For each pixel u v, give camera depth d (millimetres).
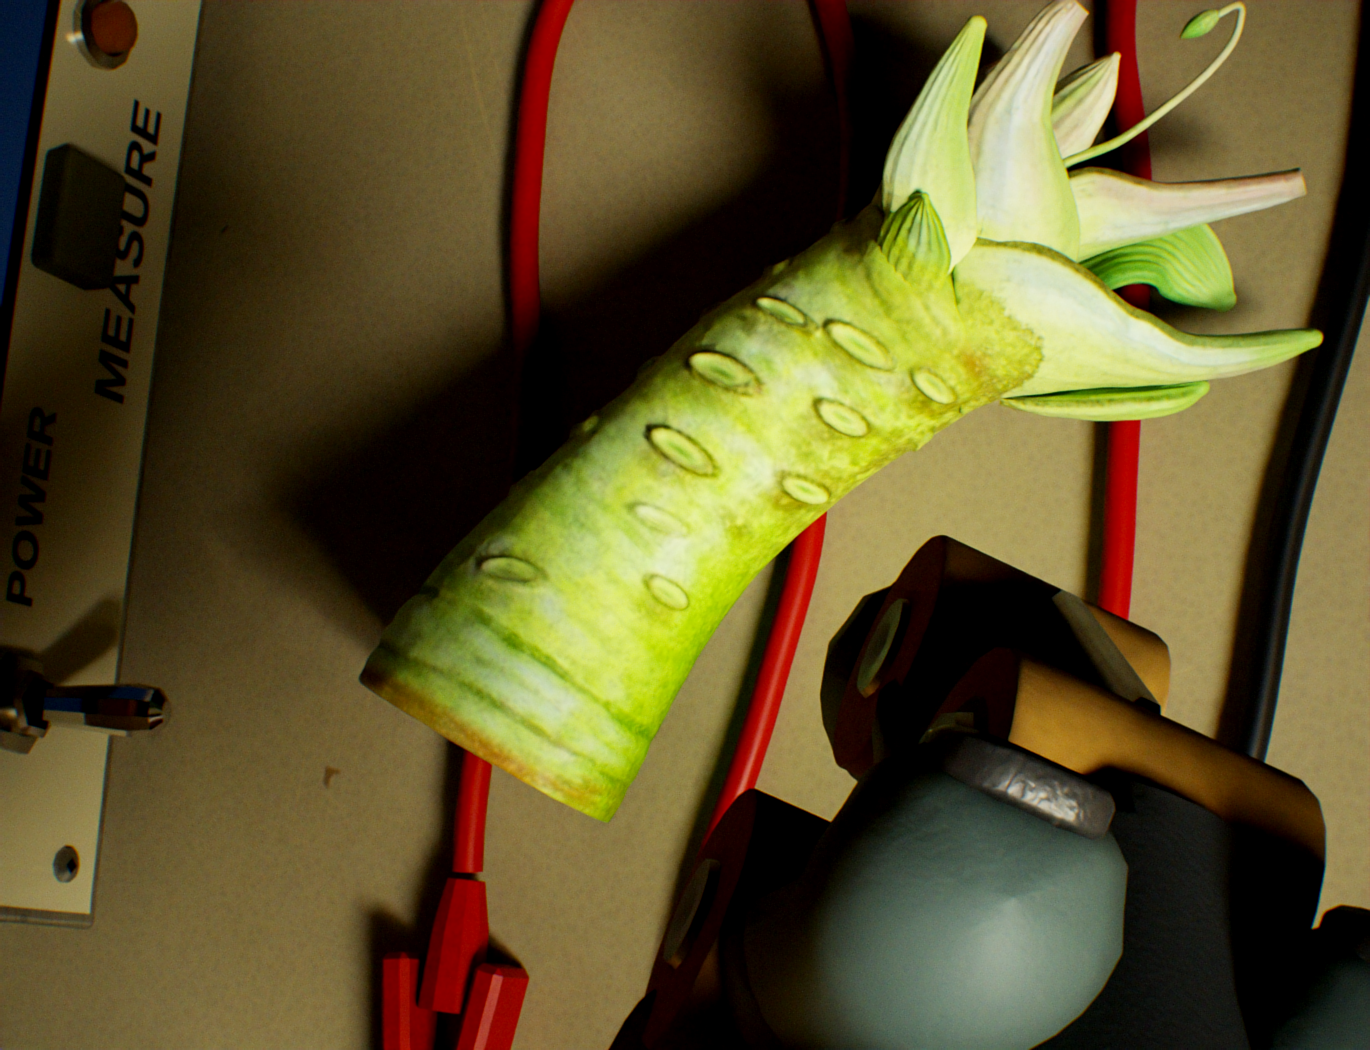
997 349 232
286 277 305
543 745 237
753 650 264
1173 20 259
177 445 307
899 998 84
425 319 294
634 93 288
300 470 297
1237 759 104
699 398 240
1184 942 91
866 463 243
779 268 244
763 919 93
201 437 305
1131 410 239
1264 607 236
